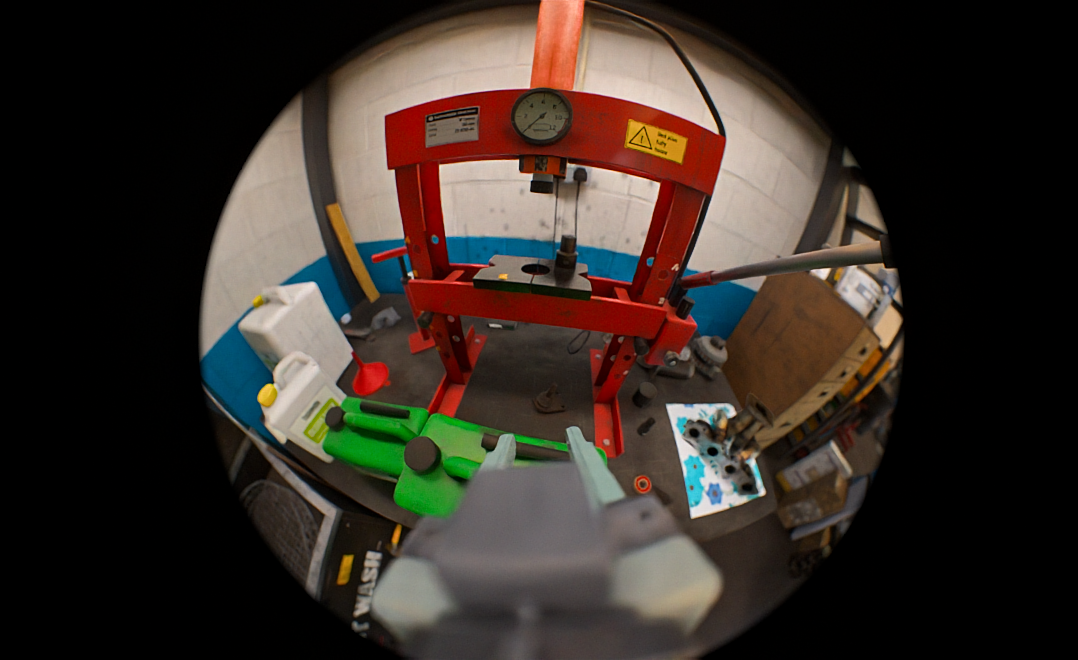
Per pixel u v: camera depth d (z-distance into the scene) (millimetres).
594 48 272
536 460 254
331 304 777
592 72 341
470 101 156
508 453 126
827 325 293
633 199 639
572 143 197
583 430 528
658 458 469
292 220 417
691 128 155
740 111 301
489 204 690
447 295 364
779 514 681
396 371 594
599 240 760
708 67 223
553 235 763
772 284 518
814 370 330
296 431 229
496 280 325
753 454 371
